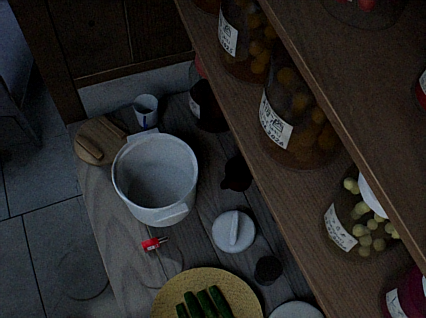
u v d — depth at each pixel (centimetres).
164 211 95.2
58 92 107.0
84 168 107.5
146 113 123.4
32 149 169.4
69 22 91.3
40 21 85.4
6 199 153.8
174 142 106.5
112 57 109.8
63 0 85.2
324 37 45.5
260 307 100.7
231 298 102.6
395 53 47.8
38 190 161.1
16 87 143.5
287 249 115.7
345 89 42.3
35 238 150.3
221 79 79.3
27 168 164.0
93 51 103.7
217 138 127.4
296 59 43.7
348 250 62.4
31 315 134.8
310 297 110.2
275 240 116.0
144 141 103.7
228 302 101.8
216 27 86.2
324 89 41.4
